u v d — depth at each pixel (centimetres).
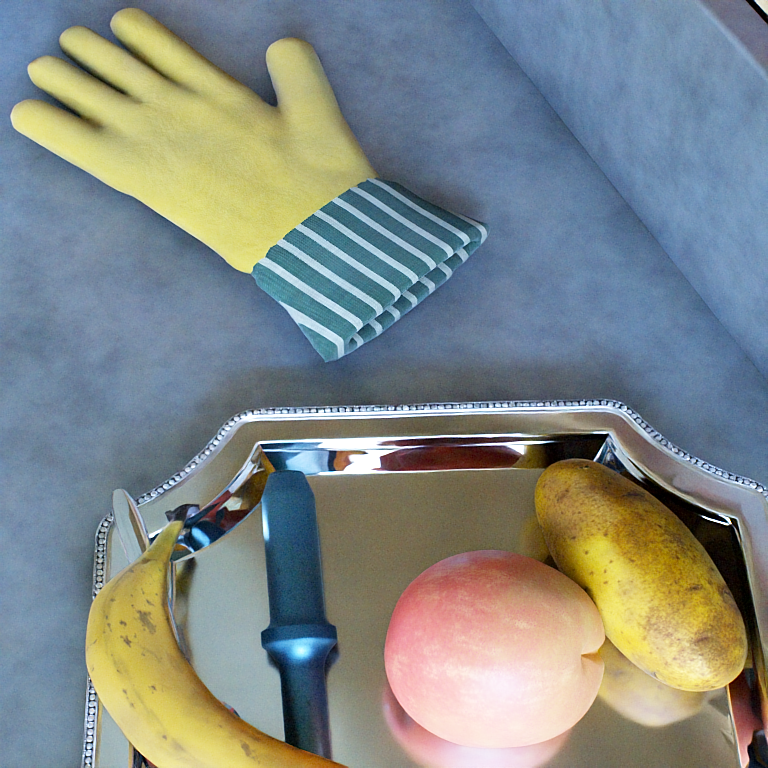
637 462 58.7
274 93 70.7
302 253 62.5
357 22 73.2
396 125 69.8
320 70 69.2
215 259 65.6
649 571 51.6
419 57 72.0
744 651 51.8
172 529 55.5
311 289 61.8
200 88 68.0
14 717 54.8
